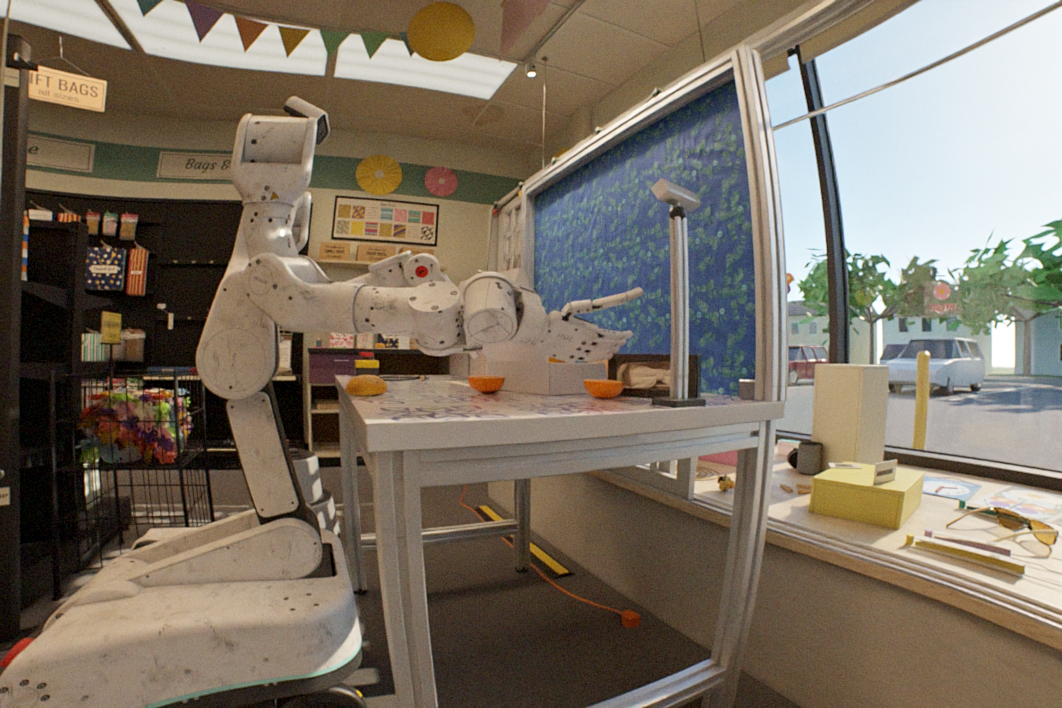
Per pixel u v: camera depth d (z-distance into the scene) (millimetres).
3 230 929
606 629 1285
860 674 742
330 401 3355
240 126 632
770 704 870
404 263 1065
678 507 1271
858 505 984
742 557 776
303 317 675
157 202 2859
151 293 2877
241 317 786
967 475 1263
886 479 983
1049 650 521
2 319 931
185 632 601
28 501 1216
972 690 588
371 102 3185
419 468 530
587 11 2189
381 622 1263
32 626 993
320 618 721
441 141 3987
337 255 3454
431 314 665
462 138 3950
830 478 1067
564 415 594
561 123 3685
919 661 653
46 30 2011
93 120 2674
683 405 687
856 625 768
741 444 747
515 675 1047
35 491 1224
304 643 693
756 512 772
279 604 720
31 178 2530
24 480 1212
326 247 3417
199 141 3035
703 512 1183
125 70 2325
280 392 3368
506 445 565
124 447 1313
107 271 2644
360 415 557
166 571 711
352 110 3279
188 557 733
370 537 1455
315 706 706
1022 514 846
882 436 1425
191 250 3013
